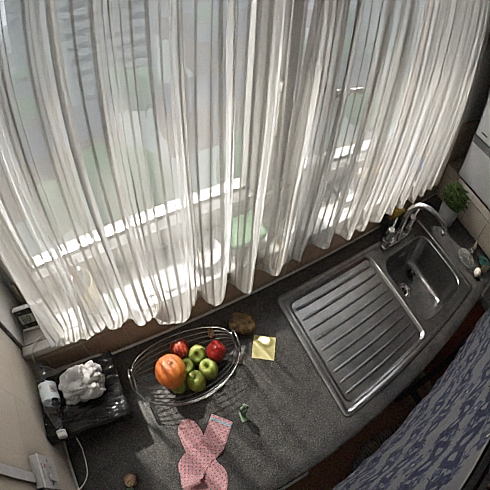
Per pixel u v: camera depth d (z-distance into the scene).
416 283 1.359
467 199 1.253
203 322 1.032
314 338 1.015
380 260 1.222
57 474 0.558
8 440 0.418
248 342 0.994
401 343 0.993
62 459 0.638
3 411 0.457
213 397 0.873
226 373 0.924
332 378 0.916
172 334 0.997
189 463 0.732
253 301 1.092
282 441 0.790
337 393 0.880
